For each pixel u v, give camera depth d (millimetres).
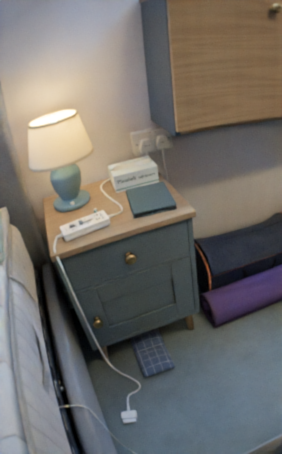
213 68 875
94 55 909
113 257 964
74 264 917
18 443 411
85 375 1034
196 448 996
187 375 1208
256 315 1407
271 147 1453
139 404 1121
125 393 1155
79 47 868
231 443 1004
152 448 997
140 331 1197
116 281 1020
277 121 1379
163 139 1163
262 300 1373
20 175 975
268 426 1042
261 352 1269
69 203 1022
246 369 1216
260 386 1160
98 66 941
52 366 834
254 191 1566
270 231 1487
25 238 1106
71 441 677
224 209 1555
